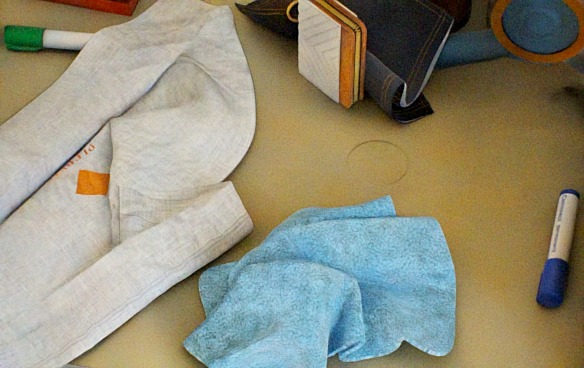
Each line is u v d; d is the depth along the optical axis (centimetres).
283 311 121.1
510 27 139.8
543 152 142.0
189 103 143.3
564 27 137.9
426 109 145.8
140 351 126.0
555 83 148.7
